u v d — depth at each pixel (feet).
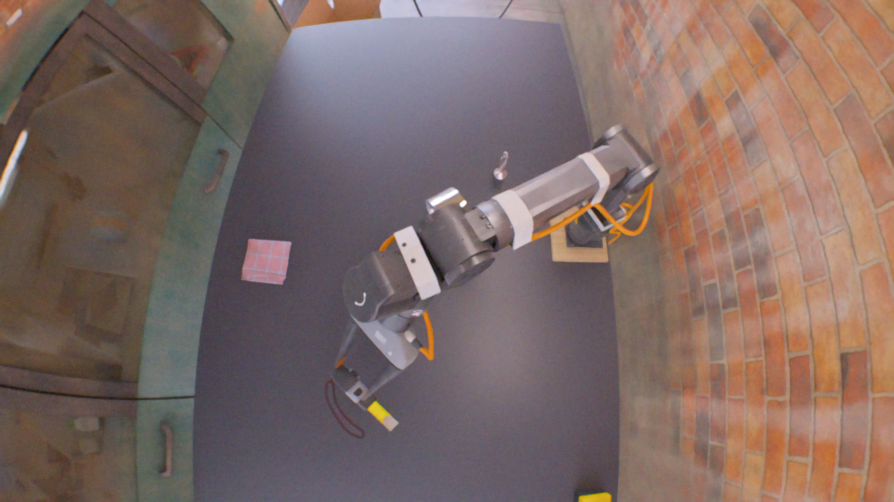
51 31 1.088
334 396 1.722
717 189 2.806
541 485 2.084
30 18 1.026
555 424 2.227
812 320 1.617
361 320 1.081
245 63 3.319
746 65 2.169
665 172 3.781
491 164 2.886
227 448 2.116
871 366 1.047
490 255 1.084
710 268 2.912
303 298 2.513
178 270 2.613
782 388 1.801
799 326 1.737
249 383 2.292
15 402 0.947
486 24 3.536
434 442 2.194
